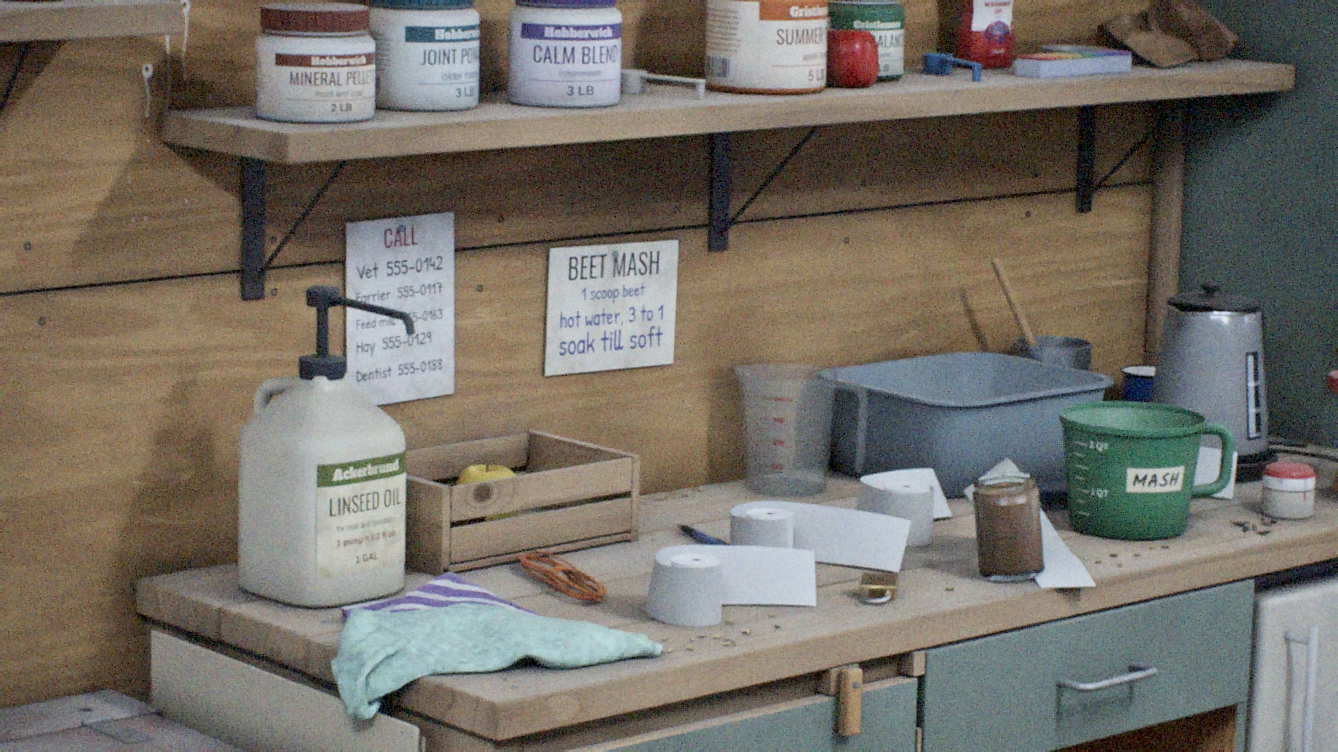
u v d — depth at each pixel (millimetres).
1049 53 4306
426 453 3922
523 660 3400
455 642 3386
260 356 3766
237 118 3580
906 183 4398
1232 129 4629
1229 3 4611
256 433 3595
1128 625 3850
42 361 3582
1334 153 4506
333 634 3482
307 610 3575
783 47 3939
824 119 3955
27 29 3299
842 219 4332
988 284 4530
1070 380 4375
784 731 3508
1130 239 4707
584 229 4049
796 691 3540
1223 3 4619
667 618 3554
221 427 3746
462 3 3689
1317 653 4114
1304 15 4520
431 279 3902
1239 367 4317
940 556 3885
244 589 3637
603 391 4108
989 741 3722
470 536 3748
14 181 3528
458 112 3691
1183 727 4102
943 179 4443
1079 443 3986
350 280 3826
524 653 3344
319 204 3788
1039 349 4473
